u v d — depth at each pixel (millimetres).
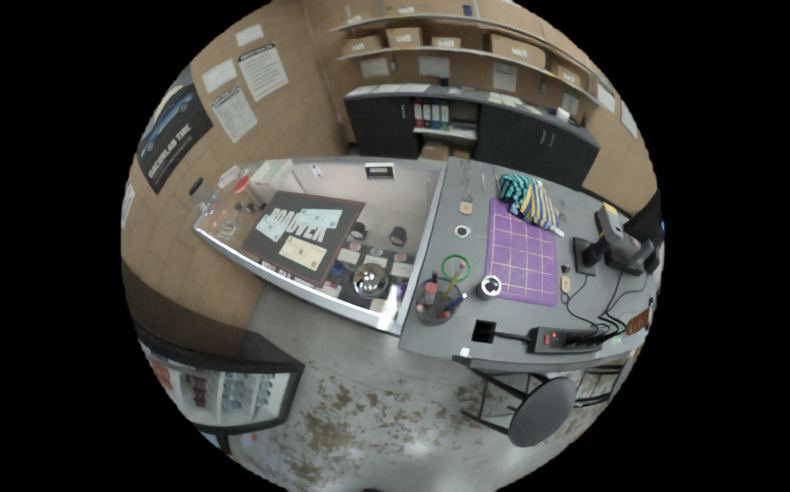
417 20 785
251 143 1108
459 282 429
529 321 349
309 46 1067
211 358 433
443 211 534
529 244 440
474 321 379
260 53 683
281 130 1345
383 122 1572
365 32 982
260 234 594
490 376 758
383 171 603
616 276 314
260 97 973
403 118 1481
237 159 1039
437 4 550
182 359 267
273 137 1294
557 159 1177
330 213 584
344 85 1612
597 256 313
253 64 708
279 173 704
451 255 453
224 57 407
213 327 738
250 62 668
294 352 1236
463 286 423
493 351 336
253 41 517
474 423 805
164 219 551
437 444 755
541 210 445
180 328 406
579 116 903
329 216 578
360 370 1139
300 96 1361
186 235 756
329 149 2085
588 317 300
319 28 909
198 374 292
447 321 380
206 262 950
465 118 1612
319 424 906
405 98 1295
